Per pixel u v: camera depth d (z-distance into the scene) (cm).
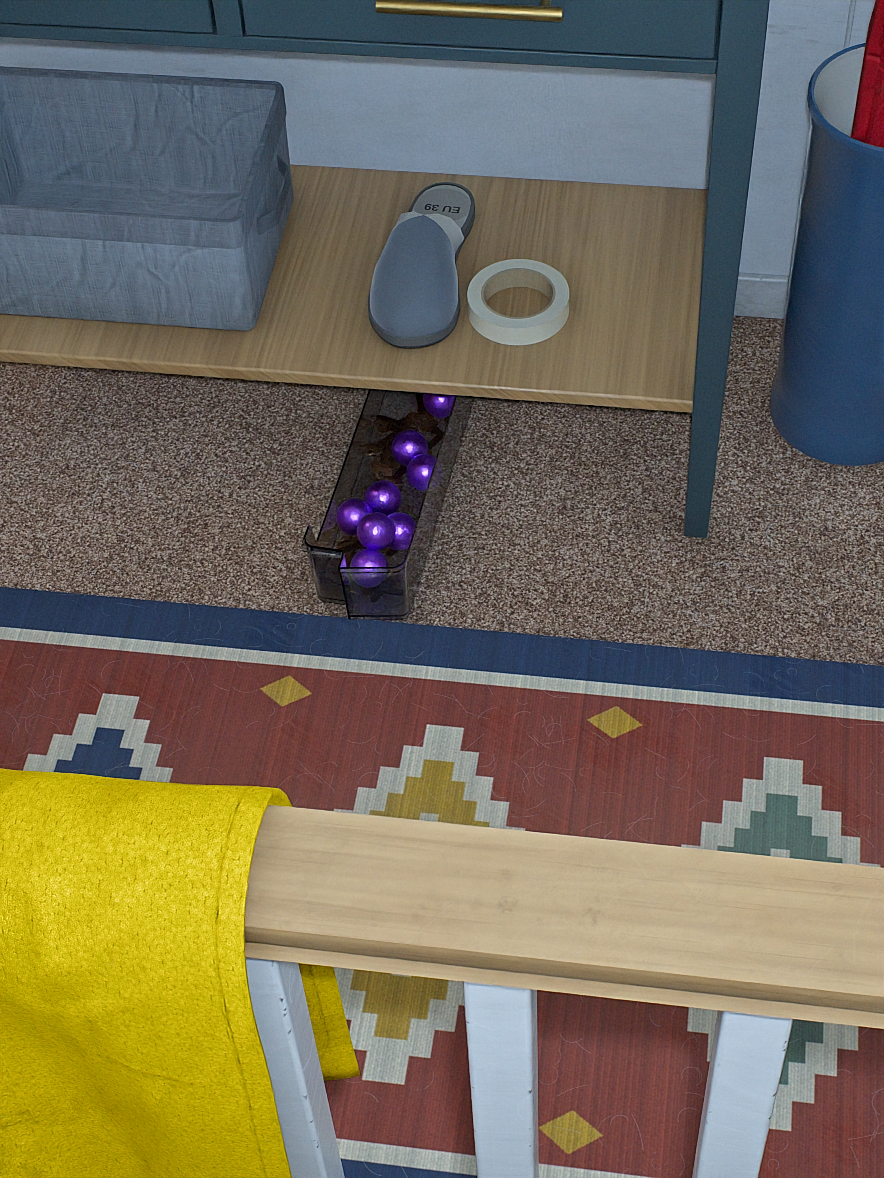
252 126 216.1
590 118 220.2
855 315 204.6
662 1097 173.9
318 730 201.3
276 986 87.0
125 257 202.8
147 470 226.8
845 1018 78.7
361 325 209.4
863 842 189.9
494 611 211.0
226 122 216.2
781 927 78.4
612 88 216.5
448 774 197.1
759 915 78.8
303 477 225.0
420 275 205.6
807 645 206.3
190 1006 81.4
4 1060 90.2
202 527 220.7
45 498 224.6
